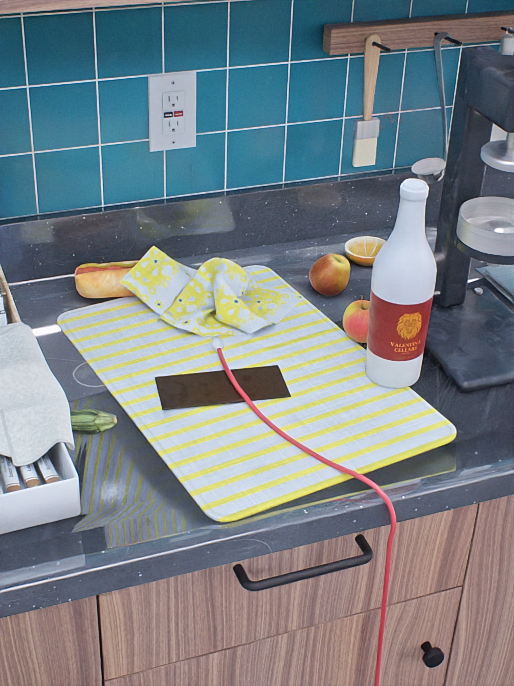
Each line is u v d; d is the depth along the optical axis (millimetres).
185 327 1543
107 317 1580
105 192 1660
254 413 1395
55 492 1195
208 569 1277
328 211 1800
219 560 1217
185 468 1298
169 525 1219
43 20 1490
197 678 1375
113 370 1466
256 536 1218
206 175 1706
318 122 1728
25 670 1258
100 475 1288
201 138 1670
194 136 1660
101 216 1657
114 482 1278
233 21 1588
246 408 1403
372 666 1494
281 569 1322
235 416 1388
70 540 1194
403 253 1350
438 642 1519
